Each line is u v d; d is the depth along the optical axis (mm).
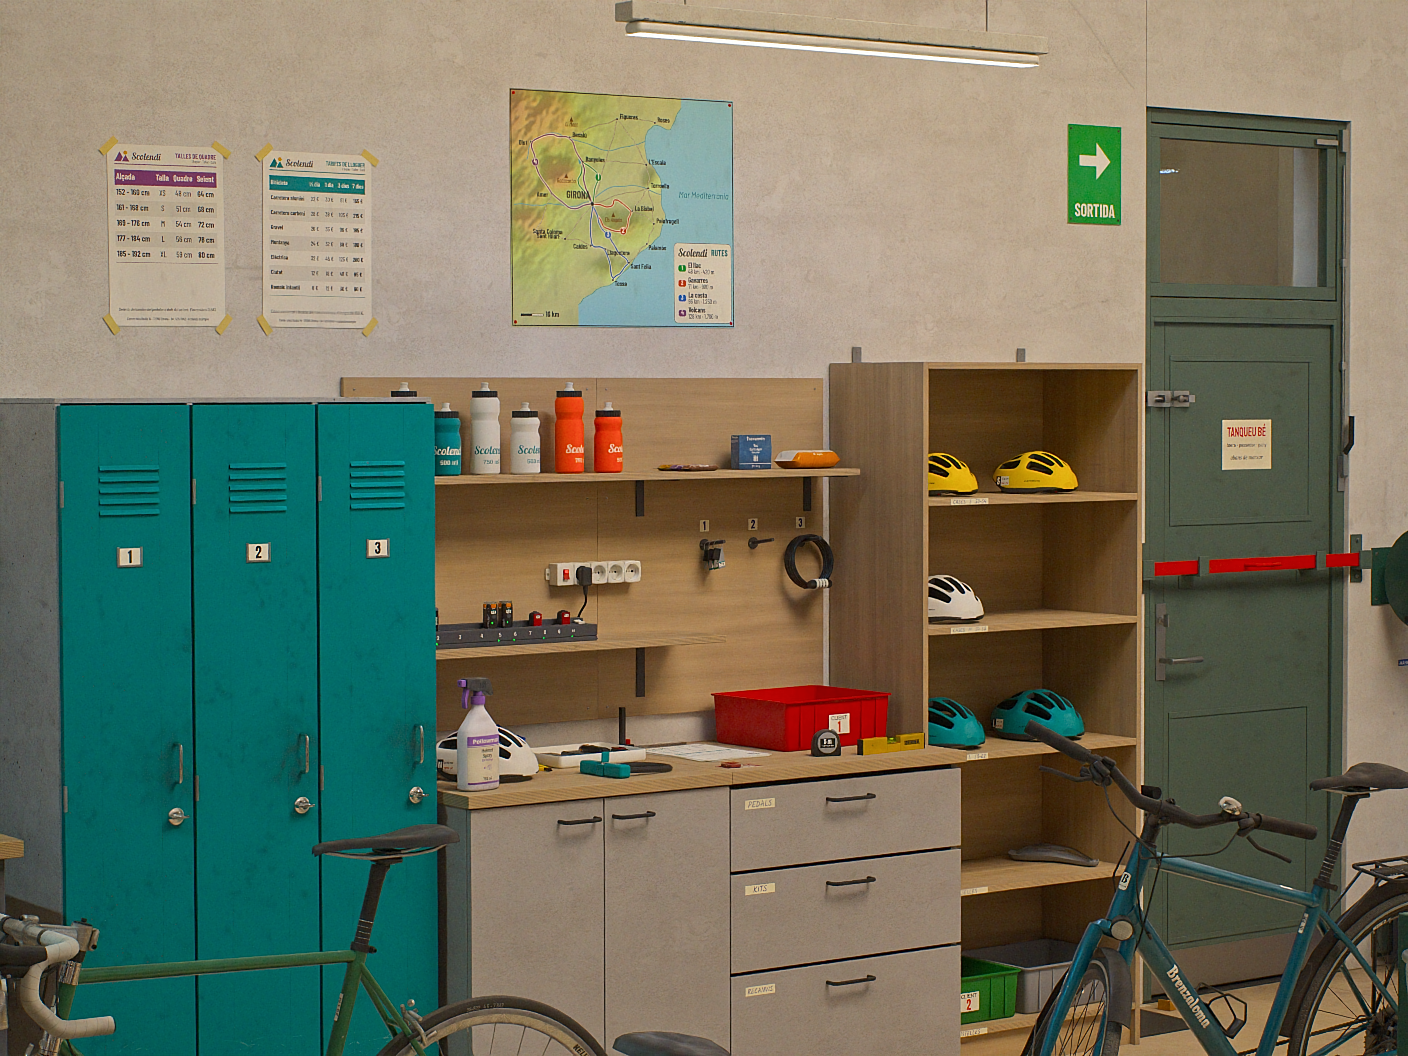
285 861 6842
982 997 8270
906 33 7245
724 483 8118
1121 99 8933
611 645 7639
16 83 6933
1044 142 8763
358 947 5447
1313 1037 8631
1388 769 6795
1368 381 9591
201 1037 6734
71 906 6542
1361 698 9621
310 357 7398
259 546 6776
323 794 6893
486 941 7051
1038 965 8782
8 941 6780
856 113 8357
